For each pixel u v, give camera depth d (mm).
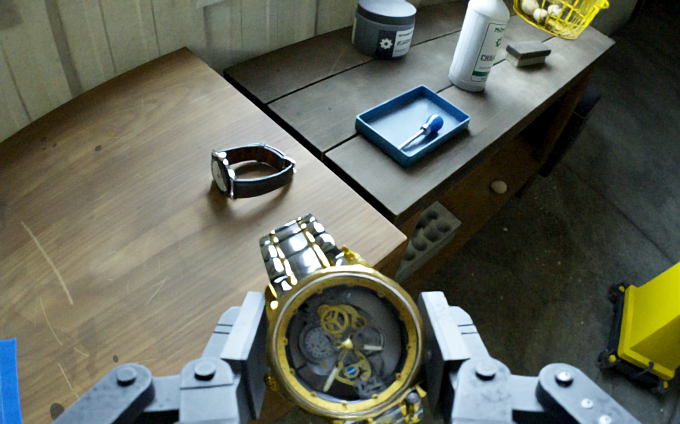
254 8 602
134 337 267
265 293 108
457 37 790
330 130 542
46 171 356
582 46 926
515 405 74
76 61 428
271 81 603
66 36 392
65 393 224
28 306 260
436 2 940
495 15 531
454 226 1068
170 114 430
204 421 60
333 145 525
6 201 322
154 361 258
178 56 512
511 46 725
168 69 489
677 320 876
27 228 308
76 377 235
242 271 318
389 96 609
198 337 277
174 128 415
